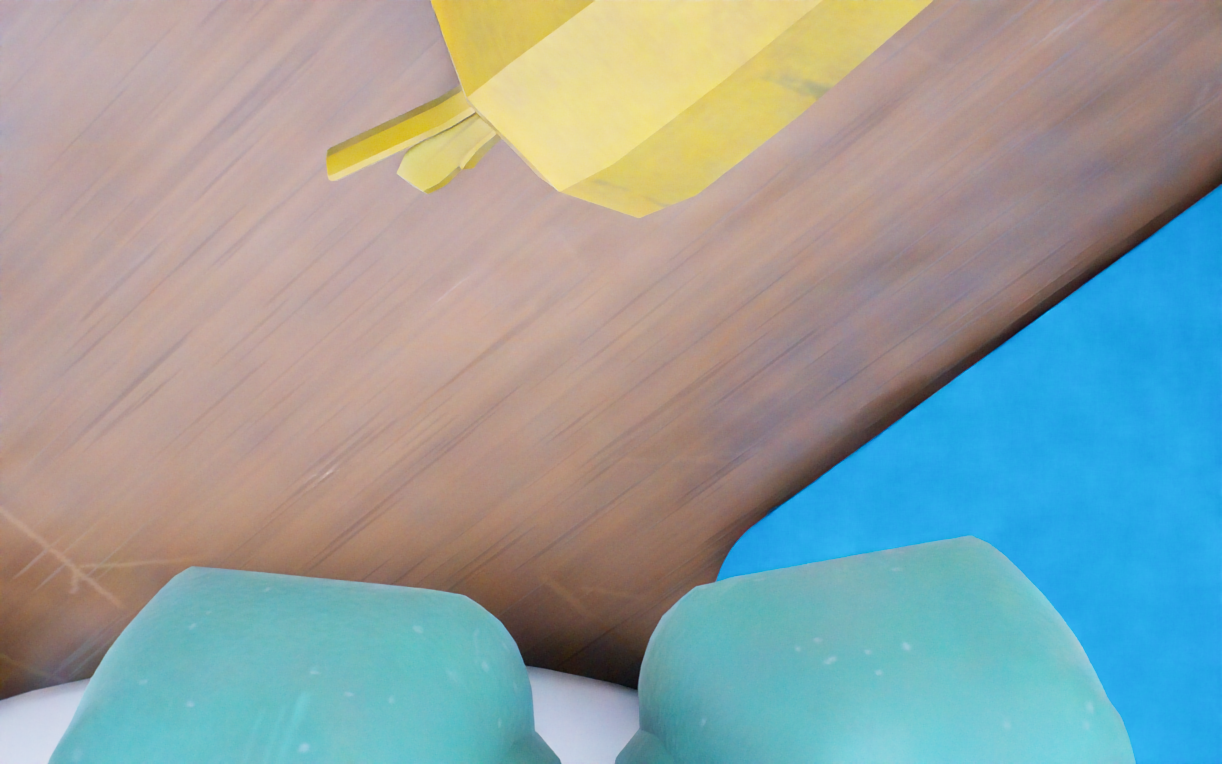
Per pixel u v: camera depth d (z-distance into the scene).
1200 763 0.270
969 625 0.096
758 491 0.337
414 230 0.291
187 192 0.283
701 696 0.097
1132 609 0.284
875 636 0.095
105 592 0.342
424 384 0.313
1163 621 0.280
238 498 0.328
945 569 0.099
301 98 0.273
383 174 0.283
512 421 0.320
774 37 0.228
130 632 0.099
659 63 0.229
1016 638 0.096
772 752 0.093
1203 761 0.269
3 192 0.280
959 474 0.312
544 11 0.229
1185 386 0.288
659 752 0.099
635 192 0.242
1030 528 0.300
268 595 0.099
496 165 0.284
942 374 0.320
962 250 0.302
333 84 0.272
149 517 0.330
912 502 0.316
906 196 0.294
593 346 0.310
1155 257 0.298
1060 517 0.296
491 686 0.099
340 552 0.339
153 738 0.094
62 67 0.266
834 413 0.325
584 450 0.326
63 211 0.283
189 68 0.268
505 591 0.350
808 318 0.310
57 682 0.358
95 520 0.329
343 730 0.093
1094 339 0.301
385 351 0.307
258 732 0.093
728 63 0.229
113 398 0.310
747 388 0.319
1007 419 0.308
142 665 0.096
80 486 0.323
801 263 0.301
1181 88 0.284
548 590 0.351
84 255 0.289
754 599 0.098
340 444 0.321
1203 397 0.285
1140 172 0.294
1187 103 0.286
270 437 0.319
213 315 0.300
